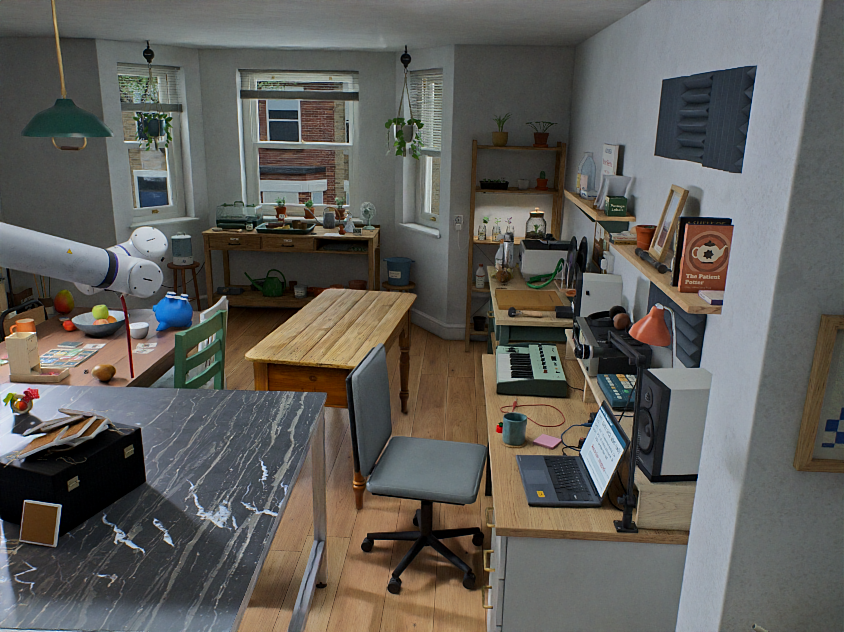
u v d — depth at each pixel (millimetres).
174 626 1453
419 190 6393
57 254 1668
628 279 3453
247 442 2264
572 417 2723
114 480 1891
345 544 3158
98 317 3555
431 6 3523
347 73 6306
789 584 1231
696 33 2560
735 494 1209
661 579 2026
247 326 6307
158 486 1990
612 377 2620
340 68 6252
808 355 1113
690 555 1423
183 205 6592
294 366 3266
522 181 5409
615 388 2509
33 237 1629
